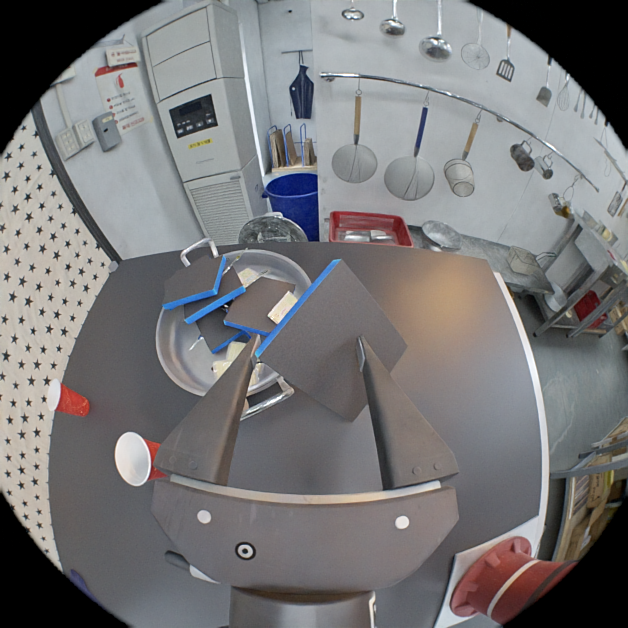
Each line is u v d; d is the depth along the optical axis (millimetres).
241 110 753
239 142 845
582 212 539
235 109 697
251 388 299
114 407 331
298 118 2191
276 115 2148
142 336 424
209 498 64
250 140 962
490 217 884
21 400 175
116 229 635
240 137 839
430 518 57
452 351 381
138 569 134
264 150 2278
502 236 962
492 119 440
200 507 60
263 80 1606
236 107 698
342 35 290
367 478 279
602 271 449
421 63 339
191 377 366
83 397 317
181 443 90
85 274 452
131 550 160
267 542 53
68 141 209
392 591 153
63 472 210
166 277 521
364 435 316
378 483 273
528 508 181
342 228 1072
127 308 473
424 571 169
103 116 287
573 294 955
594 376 836
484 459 266
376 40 291
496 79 259
